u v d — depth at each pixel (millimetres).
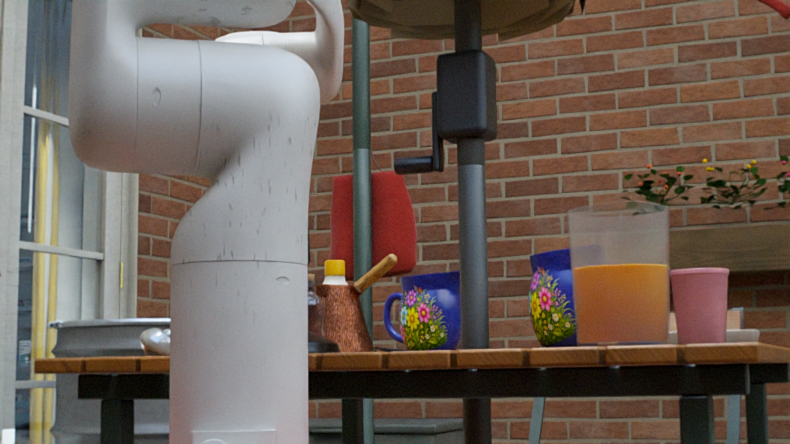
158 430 3125
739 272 3846
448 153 4433
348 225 3025
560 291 1382
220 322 747
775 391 3888
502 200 4332
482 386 1152
